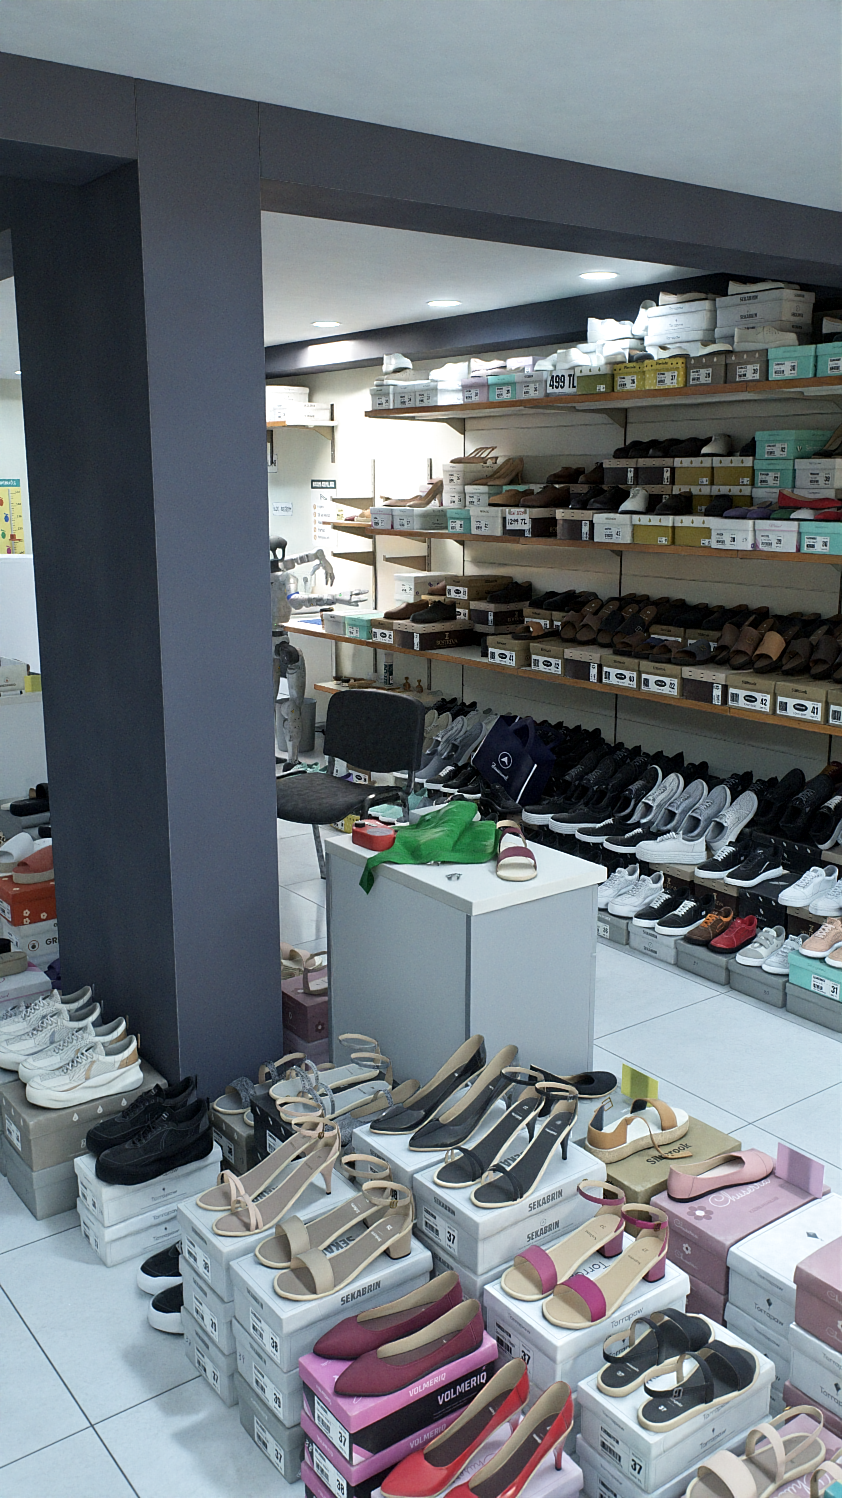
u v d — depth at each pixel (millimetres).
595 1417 1926
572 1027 2826
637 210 3322
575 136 2937
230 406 2733
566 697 6423
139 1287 2629
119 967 3174
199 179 2604
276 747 7806
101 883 3200
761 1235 2254
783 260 3750
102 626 2979
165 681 2754
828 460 4650
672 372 4756
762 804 4744
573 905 2760
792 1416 2045
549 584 6417
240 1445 2202
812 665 4674
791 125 2852
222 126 2614
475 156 2994
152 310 2593
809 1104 3380
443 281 5145
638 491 5158
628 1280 2081
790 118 2795
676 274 4985
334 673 8046
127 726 2936
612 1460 1907
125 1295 2604
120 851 3070
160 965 2960
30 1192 2874
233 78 2499
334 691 7402
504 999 2685
